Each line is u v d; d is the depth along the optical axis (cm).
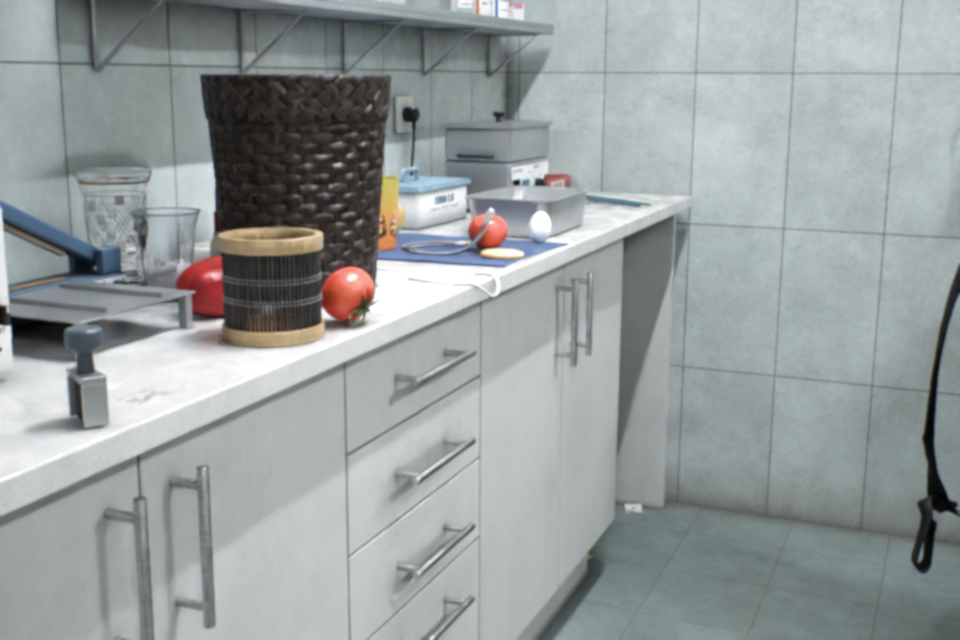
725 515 315.2
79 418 102.2
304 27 222.1
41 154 161.5
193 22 190.5
